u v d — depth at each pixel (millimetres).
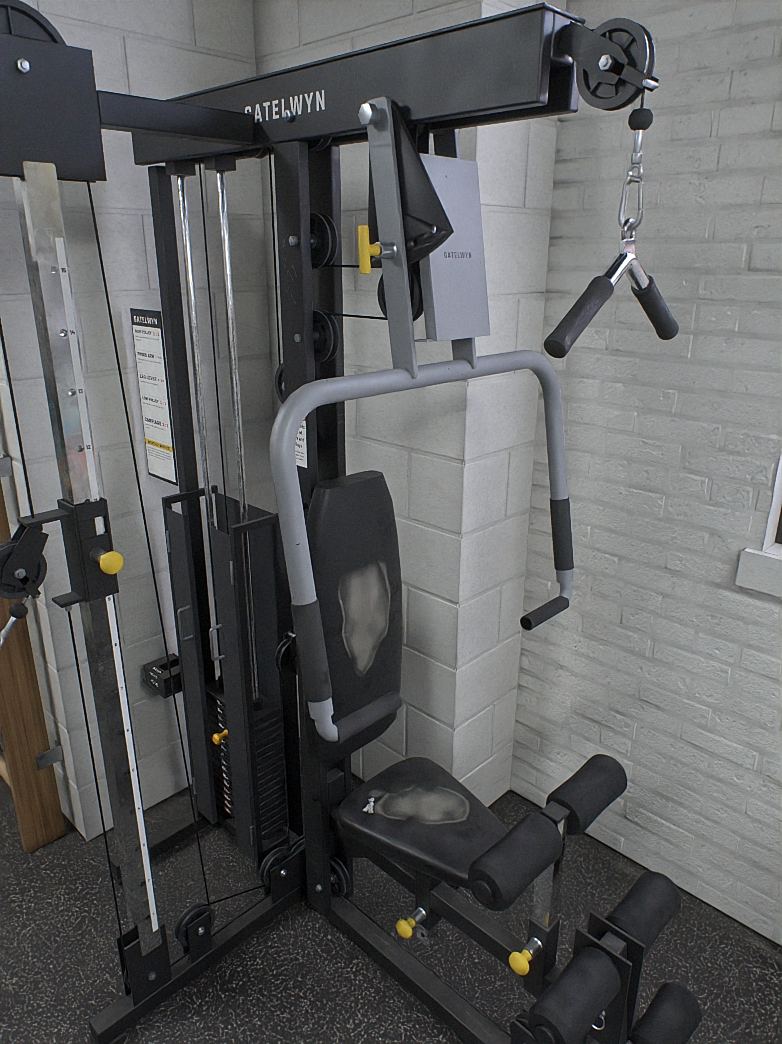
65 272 1228
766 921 1982
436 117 1123
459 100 1087
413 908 2082
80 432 1312
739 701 1887
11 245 1755
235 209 2152
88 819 2293
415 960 1851
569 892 2137
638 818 2192
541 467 2137
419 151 1238
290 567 1111
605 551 2056
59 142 1177
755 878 1977
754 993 1846
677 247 1721
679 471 1852
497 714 2355
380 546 1611
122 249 1945
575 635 2196
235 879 2177
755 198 1587
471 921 1594
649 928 1383
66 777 2302
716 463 1777
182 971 1822
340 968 1907
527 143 1789
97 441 2022
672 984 1512
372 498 1566
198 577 2097
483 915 1608
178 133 1310
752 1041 1733
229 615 1861
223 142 1409
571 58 1032
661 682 2032
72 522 1341
